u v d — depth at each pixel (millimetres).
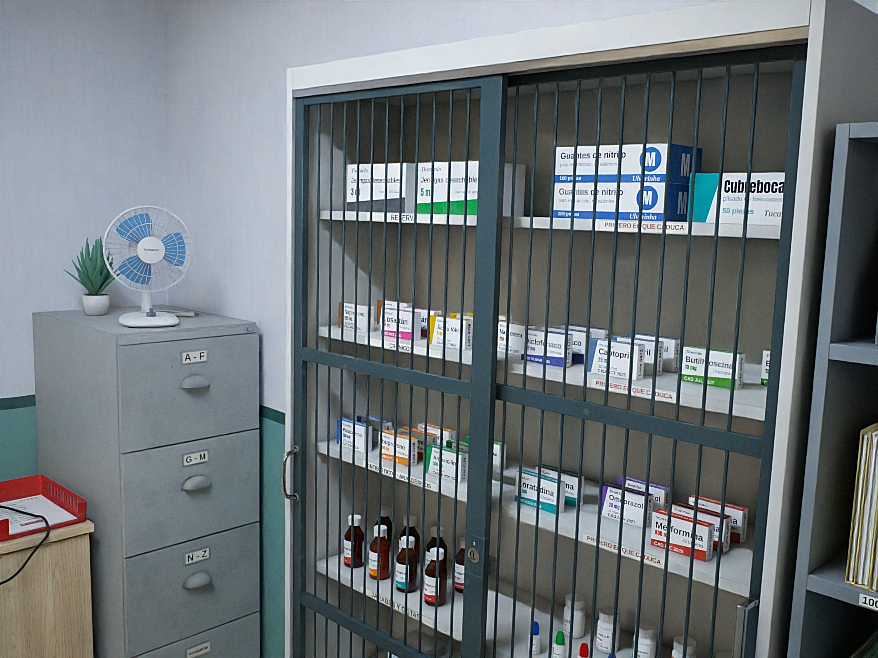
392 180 1941
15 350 2811
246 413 2730
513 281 1994
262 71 2655
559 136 1871
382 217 1886
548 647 1772
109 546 2549
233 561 2762
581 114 1827
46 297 2863
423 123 2153
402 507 2326
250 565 2812
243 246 2804
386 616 2384
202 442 2627
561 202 1617
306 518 2135
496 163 1564
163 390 2511
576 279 1871
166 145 3096
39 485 2765
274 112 2630
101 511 2568
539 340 1661
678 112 1672
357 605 2298
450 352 1776
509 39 1510
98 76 2899
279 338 2707
